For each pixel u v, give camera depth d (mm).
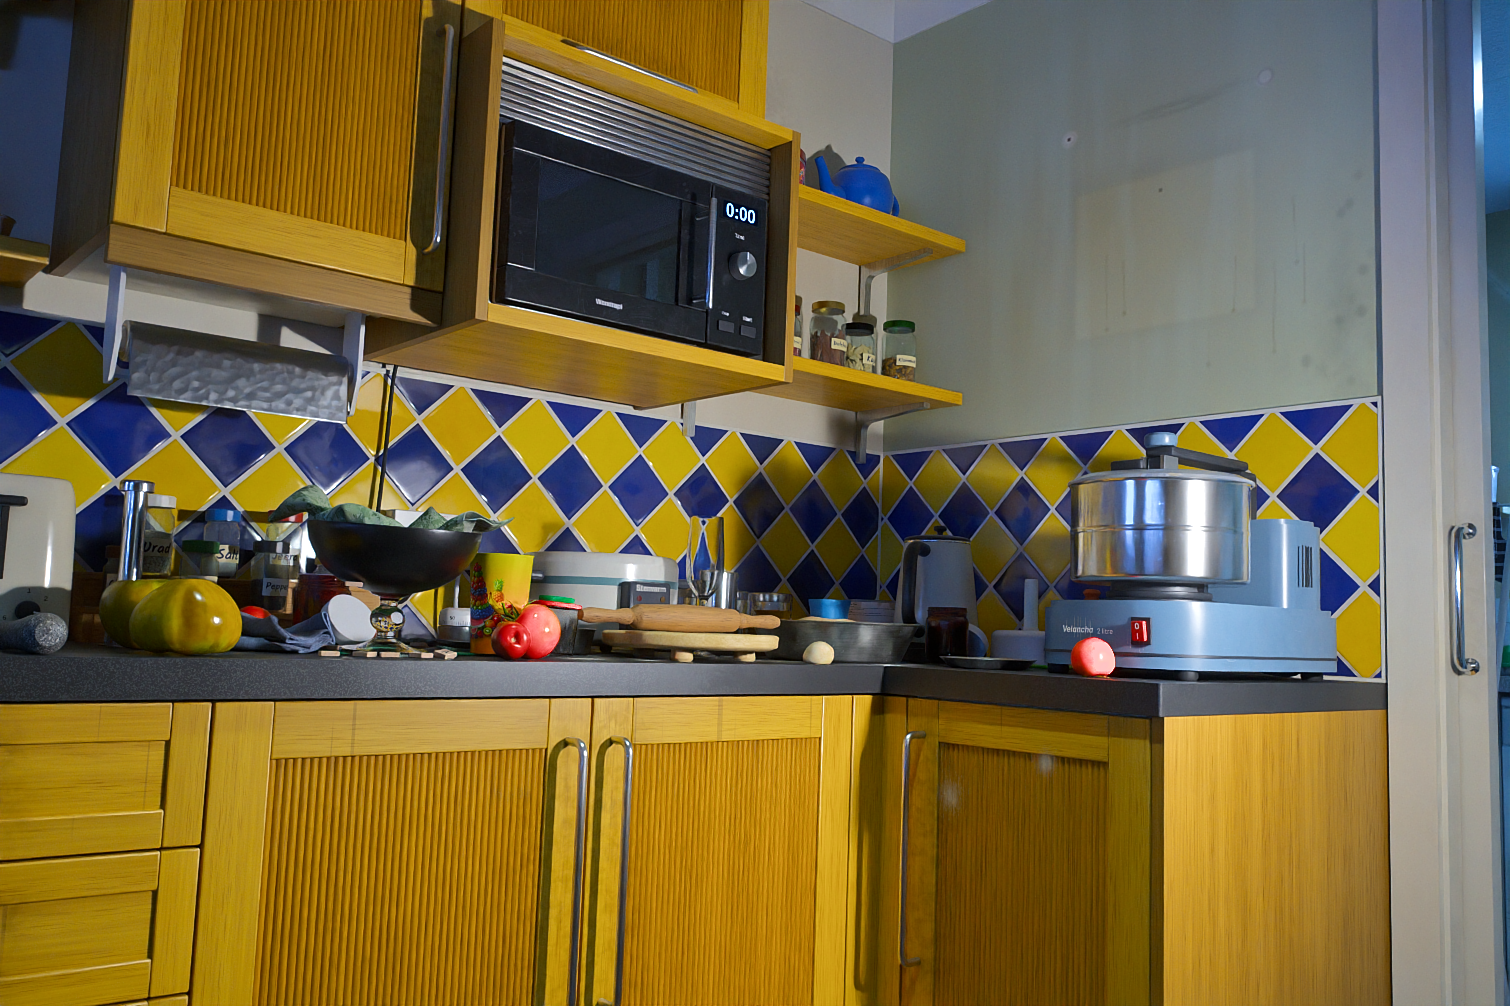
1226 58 2206
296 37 1622
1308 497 2011
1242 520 1710
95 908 1168
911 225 2504
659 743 1587
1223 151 2193
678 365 1916
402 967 1356
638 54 1975
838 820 1778
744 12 2119
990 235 2577
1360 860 1806
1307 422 2024
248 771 1259
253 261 1570
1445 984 1799
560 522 2205
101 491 1733
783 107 2617
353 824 1330
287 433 1903
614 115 1888
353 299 1651
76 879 1155
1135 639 1639
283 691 1274
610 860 1529
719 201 1966
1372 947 1816
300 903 1291
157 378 1623
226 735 1248
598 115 1869
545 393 2208
